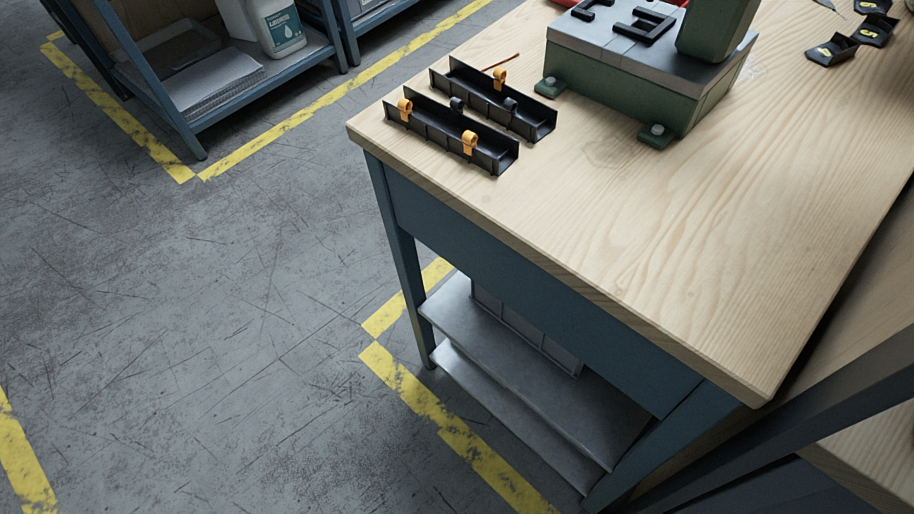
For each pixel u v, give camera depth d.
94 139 2.207
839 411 0.378
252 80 2.083
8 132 2.279
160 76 2.132
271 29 2.083
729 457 0.551
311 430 1.372
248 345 1.543
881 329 0.404
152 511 1.281
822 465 0.463
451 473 1.279
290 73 2.151
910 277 0.429
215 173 2.021
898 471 0.432
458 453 1.306
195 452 1.361
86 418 1.443
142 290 1.699
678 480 0.725
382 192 0.809
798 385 0.506
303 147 2.077
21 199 2.010
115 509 1.291
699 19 0.584
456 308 1.108
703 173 0.624
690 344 0.491
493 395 1.259
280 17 2.078
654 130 0.651
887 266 0.515
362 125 0.729
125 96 2.367
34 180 2.073
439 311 1.106
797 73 0.724
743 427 0.594
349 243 1.754
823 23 0.790
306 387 1.447
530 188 0.631
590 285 0.544
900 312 0.393
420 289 1.087
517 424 1.212
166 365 1.523
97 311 1.661
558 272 0.574
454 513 1.224
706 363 0.487
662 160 0.642
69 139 2.219
